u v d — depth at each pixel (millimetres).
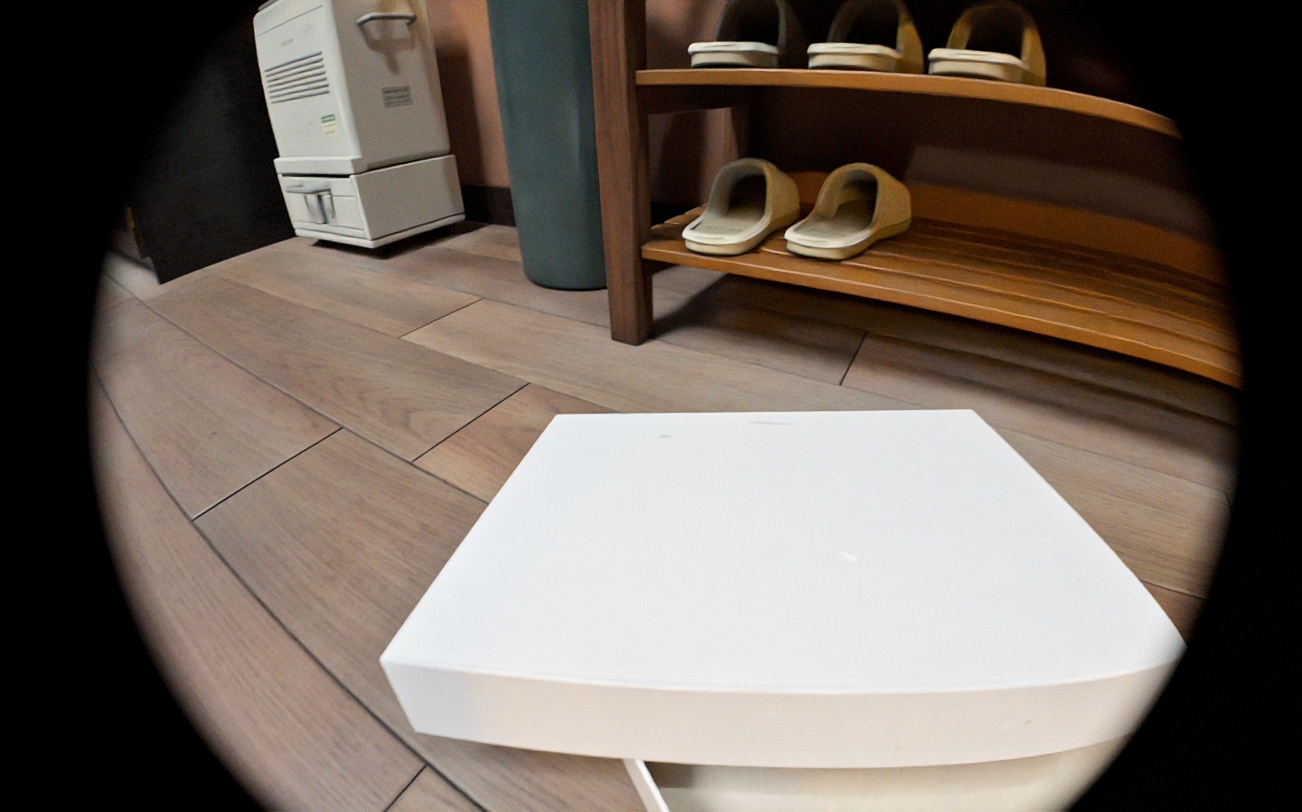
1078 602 182
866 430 337
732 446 328
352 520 365
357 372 555
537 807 212
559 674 176
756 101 708
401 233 921
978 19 426
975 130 608
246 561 327
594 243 712
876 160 688
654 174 872
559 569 229
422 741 235
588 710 179
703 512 263
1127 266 510
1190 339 363
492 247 958
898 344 598
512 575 226
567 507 275
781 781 219
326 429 462
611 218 528
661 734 180
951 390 510
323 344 618
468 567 233
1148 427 447
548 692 178
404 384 531
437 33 944
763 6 494
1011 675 158
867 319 658
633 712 177
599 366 560
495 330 643
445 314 689
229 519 361
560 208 681
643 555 234
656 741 182
